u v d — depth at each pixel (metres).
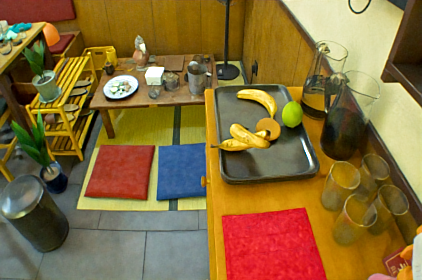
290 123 0.731
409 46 0.387
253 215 0.571
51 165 1.564
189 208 1.510
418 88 0.352
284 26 1.356
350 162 0.679
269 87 0.893
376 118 0.630
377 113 0.626
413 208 0.474
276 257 0.496
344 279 0.454
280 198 0.606
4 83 1.429
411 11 0.350
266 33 1.728
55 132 1.597
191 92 1.781
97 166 1.665
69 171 1.685
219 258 0.502
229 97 0.866
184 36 2.552
